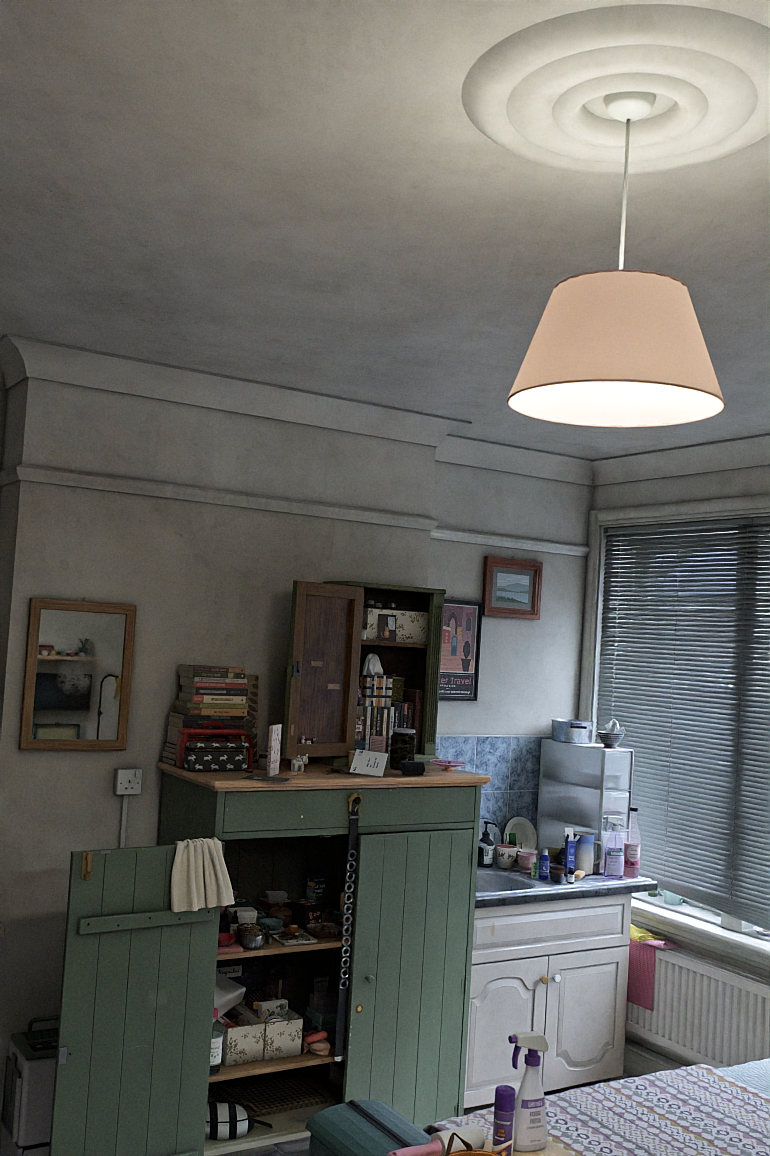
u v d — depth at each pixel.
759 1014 4.238
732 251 2.484
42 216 2.526
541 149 1.991
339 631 4.086
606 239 2.457
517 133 1.936
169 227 2.547
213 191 2.321
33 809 3.730
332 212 2.397
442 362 3.630
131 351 3.735
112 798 3.872
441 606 4.366
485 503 5.100
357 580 4.402
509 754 5.147
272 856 4.148
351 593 4.106
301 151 2.102
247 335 3.442
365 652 4.397
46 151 2.172
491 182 2.191
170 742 3.909
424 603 4.467
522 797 5.185
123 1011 3.321
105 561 3.869
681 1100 3.178
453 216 2.378
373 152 2.088
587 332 1.682
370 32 1.674
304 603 3.941
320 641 4.019
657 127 1.881
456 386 3.959
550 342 1.724
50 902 3.756
